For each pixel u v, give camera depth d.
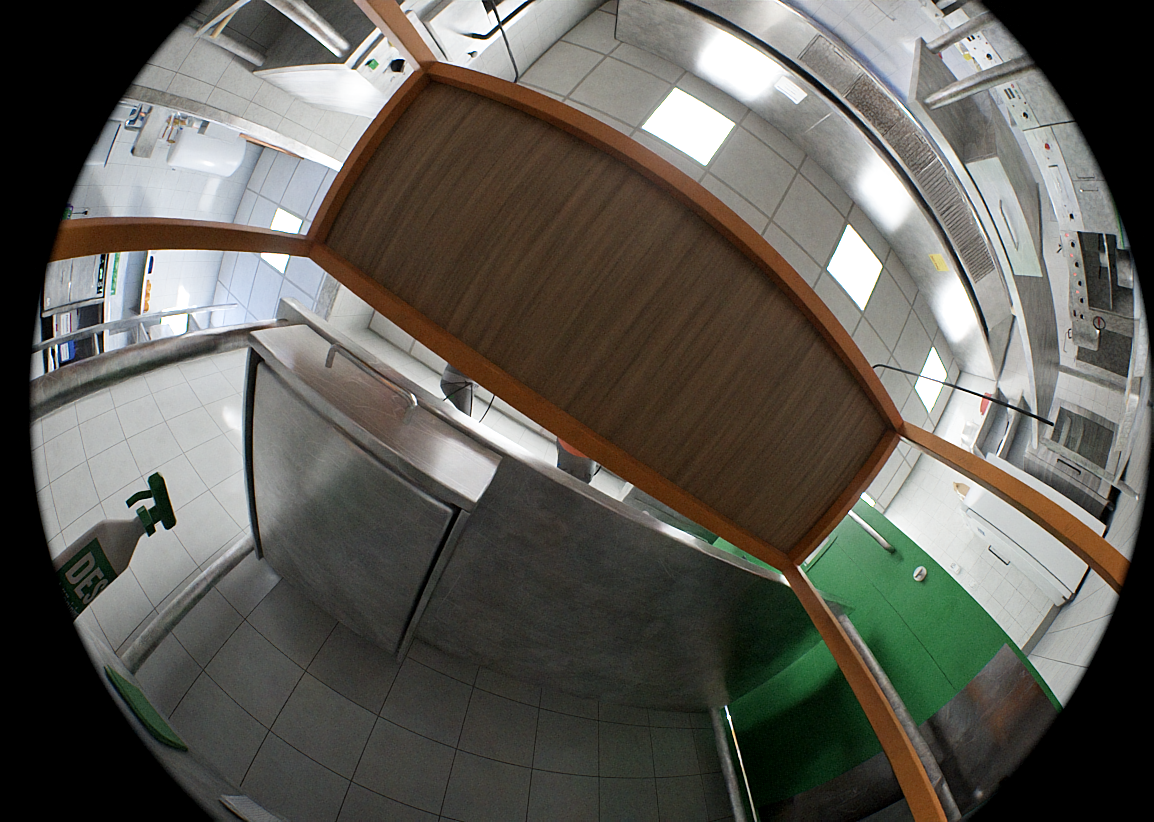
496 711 0.560
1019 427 1.147
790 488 0.548
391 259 0.435
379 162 0.380
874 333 2.082
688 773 0.517
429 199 0.408
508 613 0.570
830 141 1.368
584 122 0.349
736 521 0.567
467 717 0.504
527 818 0.285
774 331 0.466
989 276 1.352
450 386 1.029
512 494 0.484
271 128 0.466
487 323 0.468
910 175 1.362
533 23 1.099
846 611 0.614
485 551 0.520
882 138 1.287
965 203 1.113
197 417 0.551
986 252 1.230
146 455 0.284
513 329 0.471
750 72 1.213
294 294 2.005
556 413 0.472
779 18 0.880
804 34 0.906
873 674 0.395
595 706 0.701
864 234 1.841
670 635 0.592
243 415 0.317
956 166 0.278
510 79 1.510
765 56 0.994
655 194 0.411
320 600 0.445
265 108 0.368
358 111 0.571
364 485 0.351
